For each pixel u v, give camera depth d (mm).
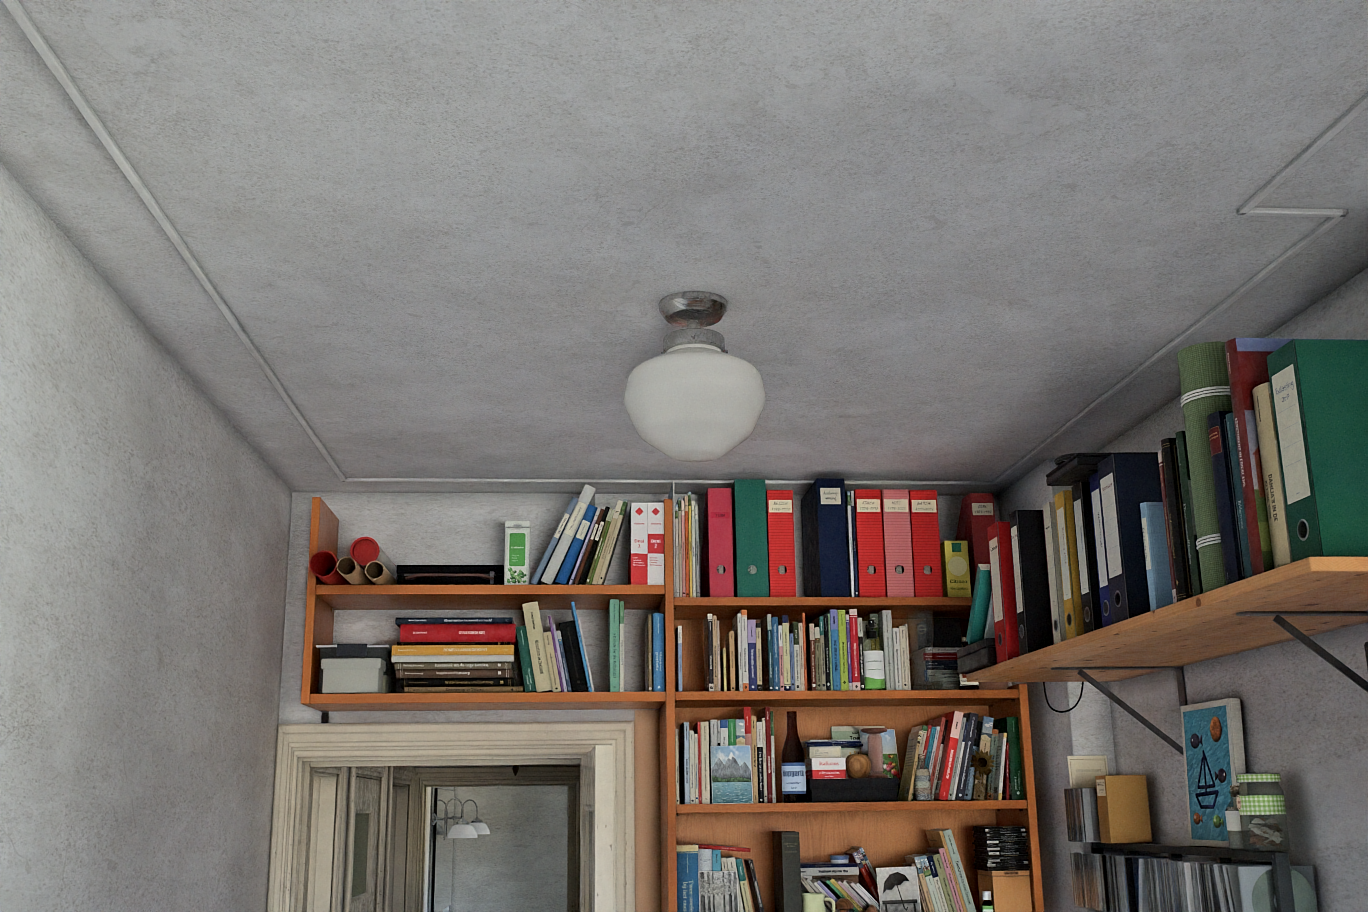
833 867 3552
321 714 3672
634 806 3673
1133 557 2461
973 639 3246
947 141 1846
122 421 2381
